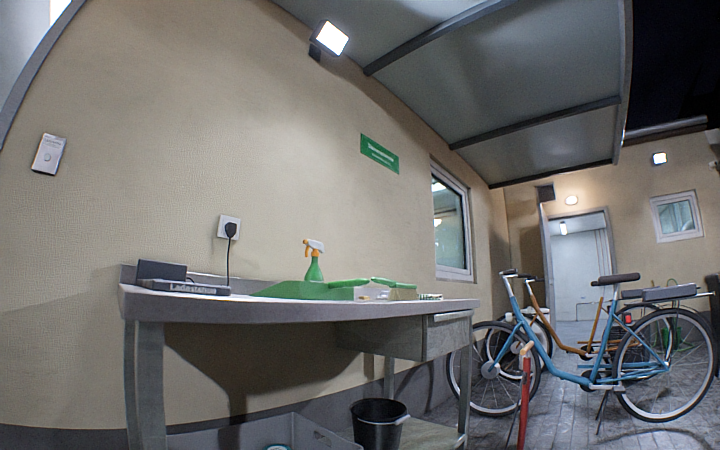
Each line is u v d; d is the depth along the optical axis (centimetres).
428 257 203.3
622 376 111.0
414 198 199.9
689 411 71.7
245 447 74.4
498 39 141.4
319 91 142.3
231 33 104.4
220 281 89.2
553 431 121.5
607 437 96.1
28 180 48.4
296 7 129.3
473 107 212.1
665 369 89.0
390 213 174.2
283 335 107.0
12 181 44.4
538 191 398.7
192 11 89.9
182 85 87.4
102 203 65.7
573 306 655.5
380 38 152.0
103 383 57.3
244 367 92.4
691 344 187.3
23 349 41.7
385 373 140.6
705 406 73.7
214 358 85.0
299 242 120.2
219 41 99.8
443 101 208.8
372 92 181.3
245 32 110.0
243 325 95.4
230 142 101.2
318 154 135.7
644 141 279.4
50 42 48.4
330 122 145.4
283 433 85.7
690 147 227.1
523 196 416.1
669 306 234.0
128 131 72.6
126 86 71.7
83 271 59.5
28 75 44.6
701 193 214.6
